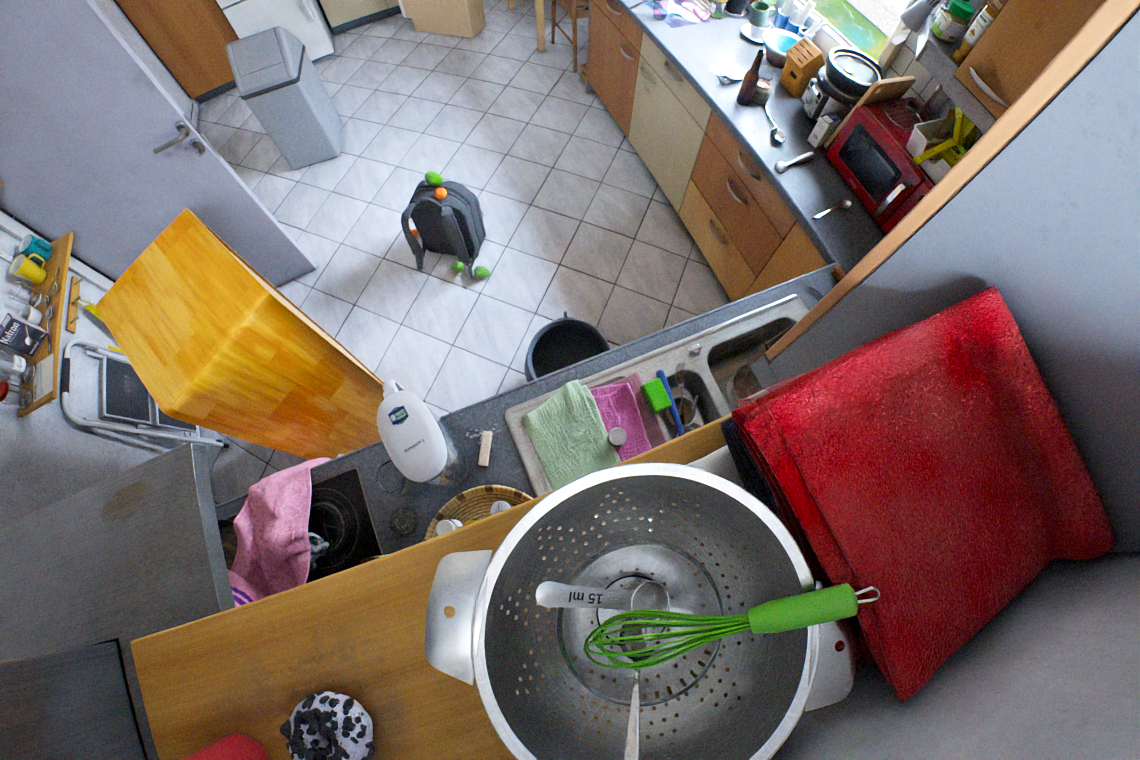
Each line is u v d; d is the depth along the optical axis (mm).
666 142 2102
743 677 298
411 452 869
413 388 2098
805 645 257
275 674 341
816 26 1597
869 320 420
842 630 255
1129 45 136
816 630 256
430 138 2634
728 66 1657
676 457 414
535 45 2963
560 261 2327
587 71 2600
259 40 1855
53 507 493
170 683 330
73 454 1226
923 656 228
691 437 420
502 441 1158
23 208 1156
